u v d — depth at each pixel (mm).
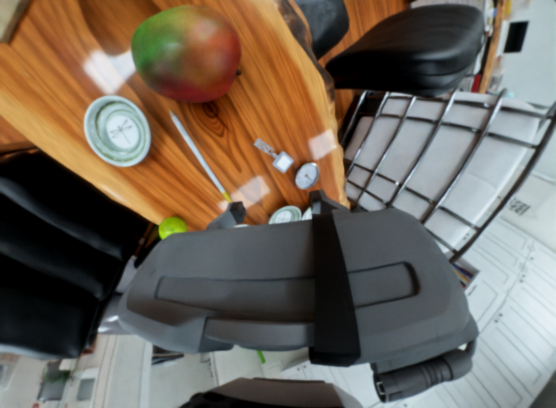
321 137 258
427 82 141
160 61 71
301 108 209
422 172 548
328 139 266
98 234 277
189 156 192
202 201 246
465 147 360
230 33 79
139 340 693
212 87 109
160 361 1685
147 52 63
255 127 205
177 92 101
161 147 166
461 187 388
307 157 276
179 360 2162
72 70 59
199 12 58
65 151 99
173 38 61
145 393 457
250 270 63
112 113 107
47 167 178
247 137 210
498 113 217
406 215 66
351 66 219
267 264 64
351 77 245
